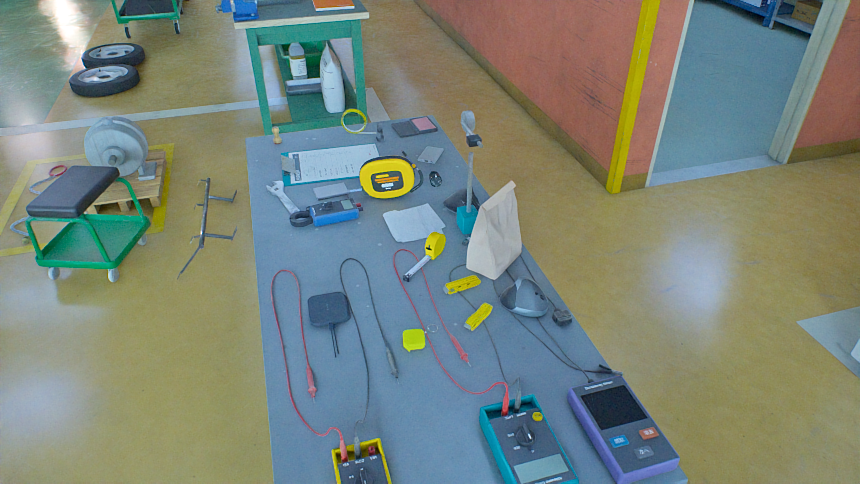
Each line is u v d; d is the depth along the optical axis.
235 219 3.011
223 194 3.207
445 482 1.038
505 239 1.484
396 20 5.843
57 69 4.750
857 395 2.103
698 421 2.015
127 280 2.622
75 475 1.855
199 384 2.148
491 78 4.582
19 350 2.284
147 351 2.279
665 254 2.770
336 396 1.190
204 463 1.888
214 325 2.393
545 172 3.396
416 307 1.402
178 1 5.772
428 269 1.518
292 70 3.993
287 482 1.038
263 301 1.420
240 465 1.882
